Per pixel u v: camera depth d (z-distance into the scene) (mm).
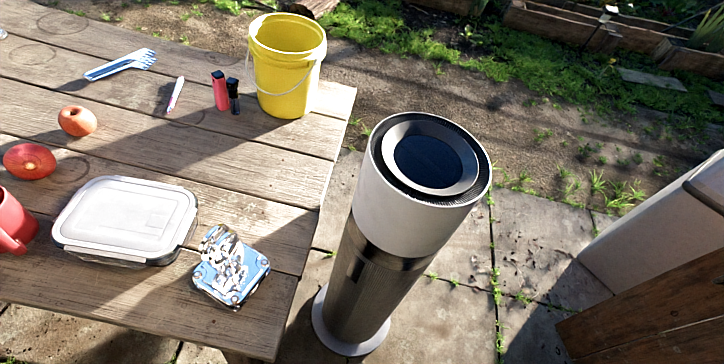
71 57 928
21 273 599
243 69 1019
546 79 2802
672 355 1086
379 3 3000
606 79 2938
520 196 1981
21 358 1167
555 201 2004
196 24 2455
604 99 2768
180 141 824
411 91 2400
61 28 990
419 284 1559
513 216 1885
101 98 861
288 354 1301
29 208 669
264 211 750
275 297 645
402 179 631
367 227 737
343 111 982
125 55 970
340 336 1279
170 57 997
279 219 744
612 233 1585
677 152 2496
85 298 591
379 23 2798
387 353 1361
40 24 984
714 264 978
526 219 1888
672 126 2668
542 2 3377
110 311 585
